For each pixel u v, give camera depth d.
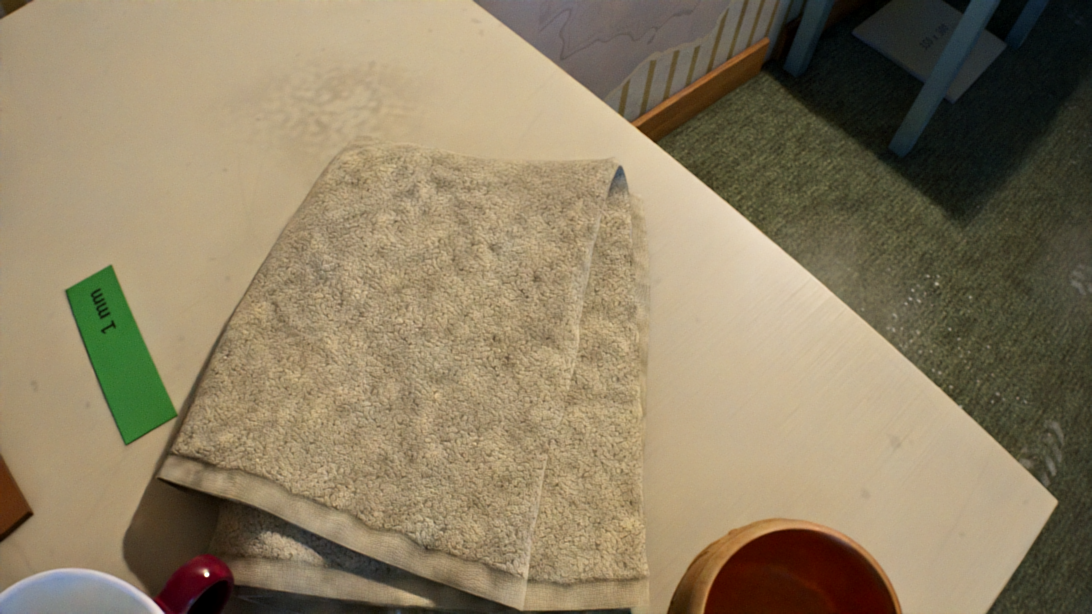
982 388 1.243
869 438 0.334
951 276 1.363
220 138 0.409
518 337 0.319
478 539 0.273
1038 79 1.695
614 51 1.171
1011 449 1.184
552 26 1.015
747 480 0.322
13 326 0.342
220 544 0.279
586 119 0.427
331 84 0.433
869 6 1.782
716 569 0.249
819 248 1.380
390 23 0.463
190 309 0.352
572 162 0.366
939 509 0.317
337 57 0.445
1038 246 1.415
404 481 0.285
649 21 1.179
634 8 1.122
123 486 0.306
